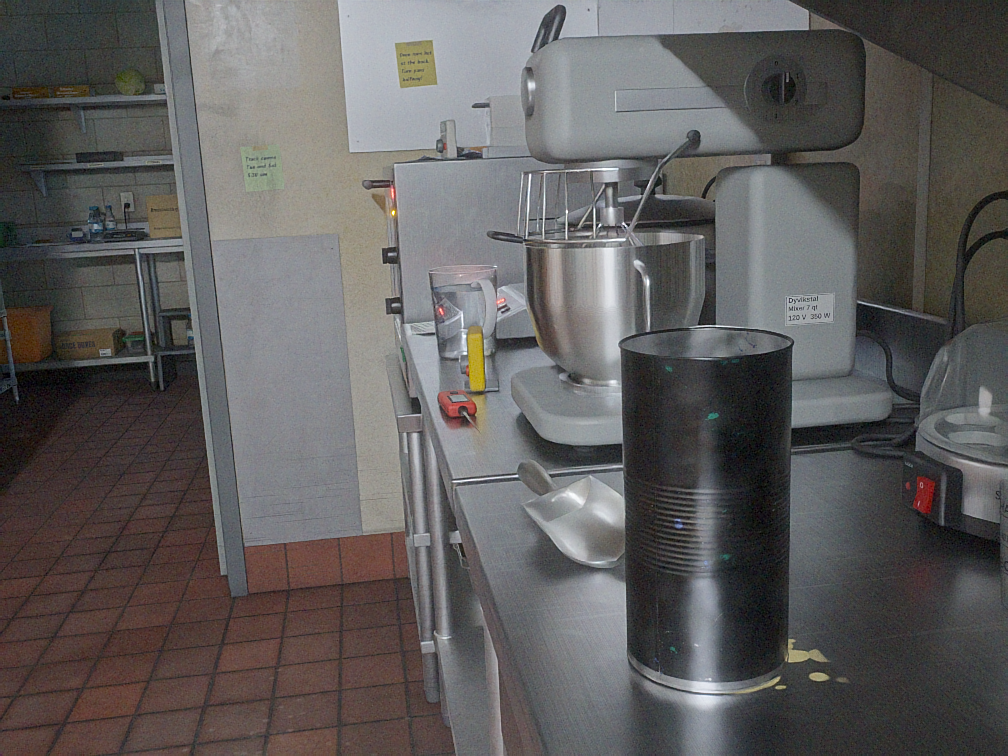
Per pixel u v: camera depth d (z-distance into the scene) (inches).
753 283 44.09
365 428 113.33
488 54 106.98
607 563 29.43
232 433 111.17
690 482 21.53
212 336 108.24
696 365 20.94
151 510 146.55
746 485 21.49
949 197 47.08
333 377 111.49
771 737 20.68
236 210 106.43
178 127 103.45
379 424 113.48
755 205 43.33
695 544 21.81
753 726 21.11
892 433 41.39
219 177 105.49
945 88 46.72
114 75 232.94
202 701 91.75
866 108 53.96
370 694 91.52
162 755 83.36
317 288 109.25
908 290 51.22
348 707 89.47
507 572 29.80
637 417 22.16
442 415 49.43
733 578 21.87
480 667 78.07
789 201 43.35
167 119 236.61
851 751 20.06
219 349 108.63
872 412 42.29
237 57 103.37
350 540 115.59
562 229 48.74
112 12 230.18
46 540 136.11
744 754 20.14
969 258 37.79
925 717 21.13
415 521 85.73
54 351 243.38
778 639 22.82
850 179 43.56
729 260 46.32
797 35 41.80
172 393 228.27
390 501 115.52
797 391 43.31
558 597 27.90
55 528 140.78
